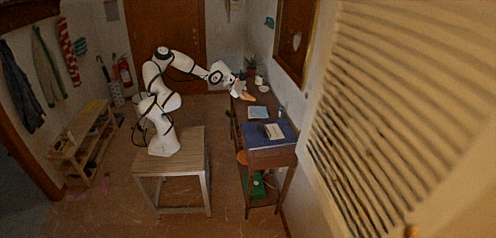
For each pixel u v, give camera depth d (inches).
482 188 6.10
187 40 102.96
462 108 7.66
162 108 41.32
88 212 55.14
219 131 95.22
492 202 7.28
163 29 97.07
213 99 119.40
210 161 79.54
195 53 108.05
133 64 104.94
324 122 31.99
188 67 50.56
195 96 121.93
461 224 9.67
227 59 113.04
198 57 109.71
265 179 63.03
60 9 57.40
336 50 21.66
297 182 47.97
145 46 100.48
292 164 44.97
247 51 101.53
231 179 72.57
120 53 99.61
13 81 35.09
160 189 61.61
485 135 6.21
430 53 9.89
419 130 11.60
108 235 50.06
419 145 11.28
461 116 7.96
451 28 8.02
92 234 49.10
